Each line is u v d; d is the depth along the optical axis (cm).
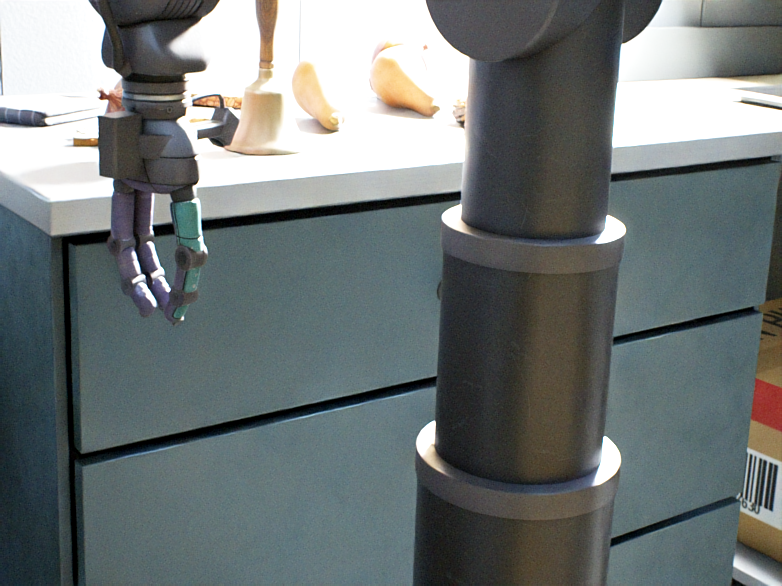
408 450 122.4
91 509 102.9
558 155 70.5
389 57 142.8
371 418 118.6
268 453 112.4
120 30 64.6
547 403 73.3
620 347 137.6
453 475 75.4
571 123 70.2
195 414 106.8
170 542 108.3
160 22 64.6
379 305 116.0
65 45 145.5
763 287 150.6
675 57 204.6
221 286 105.4
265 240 107.0
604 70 70.5
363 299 114.8
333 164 111.0
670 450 147.2
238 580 113.7
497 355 73.0
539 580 75.2
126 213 69.3
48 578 107.6
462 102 134.5
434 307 120.1
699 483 152.1
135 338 101.7
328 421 115.6
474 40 68.1
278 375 111.0
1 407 113.2
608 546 79.0
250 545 113.5
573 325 72.5
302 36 164.1
